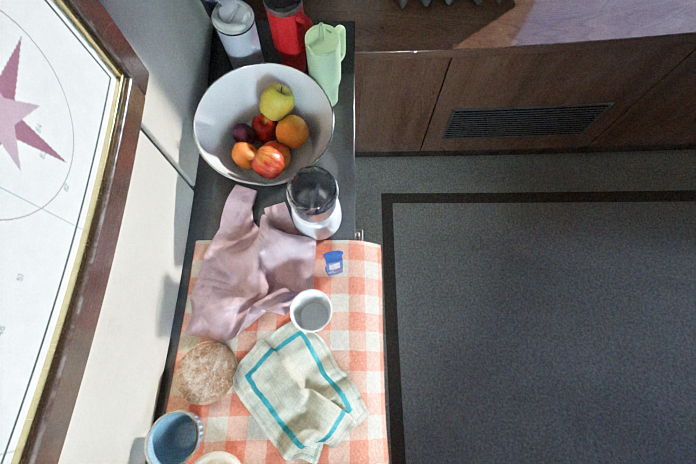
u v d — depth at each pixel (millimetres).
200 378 791
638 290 1734
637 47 1331
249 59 988
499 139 1774
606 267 1766
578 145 1832
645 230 1820
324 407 775
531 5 1334
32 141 473
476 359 1642
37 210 477
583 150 1931
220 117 964
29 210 467
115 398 669
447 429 1561
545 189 1891
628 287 1738
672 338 1672
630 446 1551
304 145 1000
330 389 811
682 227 1823
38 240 479
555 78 1438
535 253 1788
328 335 849
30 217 468
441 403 1589
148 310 756
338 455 774
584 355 1649
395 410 1582
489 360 1641
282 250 854
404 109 1572
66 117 524
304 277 865
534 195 1882
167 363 840
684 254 1783
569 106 1577
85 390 598
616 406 1591
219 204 958
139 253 721
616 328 1683
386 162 1951
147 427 775
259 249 844
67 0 526
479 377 1620
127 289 687
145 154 742
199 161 998
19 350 460
